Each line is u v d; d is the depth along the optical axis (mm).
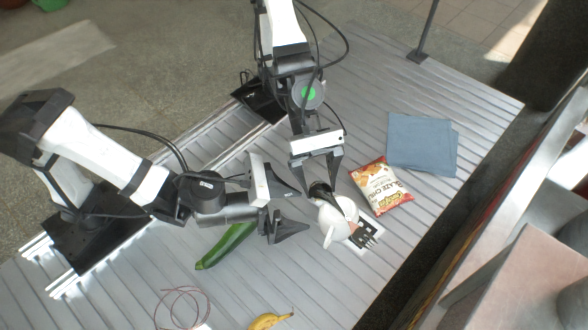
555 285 412
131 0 2892
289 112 670
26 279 832
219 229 899
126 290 813
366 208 932
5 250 1673
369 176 932
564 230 1157
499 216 821
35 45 2559
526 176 884
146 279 839
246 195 627
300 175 671
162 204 591
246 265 846
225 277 830
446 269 939
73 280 814
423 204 938
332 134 583
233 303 796
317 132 590
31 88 2303
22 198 1834
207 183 557
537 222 1230
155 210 606
